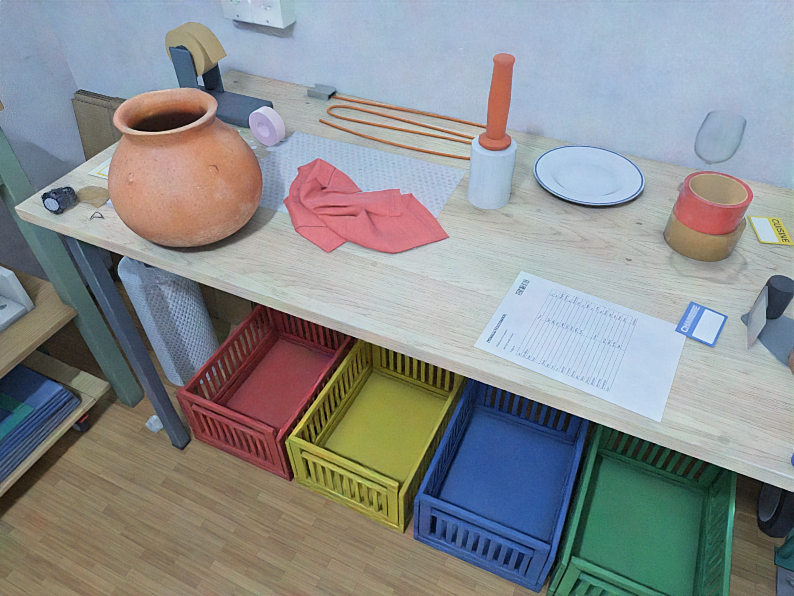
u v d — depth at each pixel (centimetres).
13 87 150.5
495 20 105.5
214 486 146.7
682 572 130.6
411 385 166.3
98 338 144.0
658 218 95.9
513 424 157.5
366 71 123.6
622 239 92.1
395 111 122.4
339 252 90.2
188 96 85.9
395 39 116.1
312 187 96.5
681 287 84.3
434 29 111.4
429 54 115.1
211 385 168.9
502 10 103.9
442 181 103.8
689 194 84.3
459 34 110.0
